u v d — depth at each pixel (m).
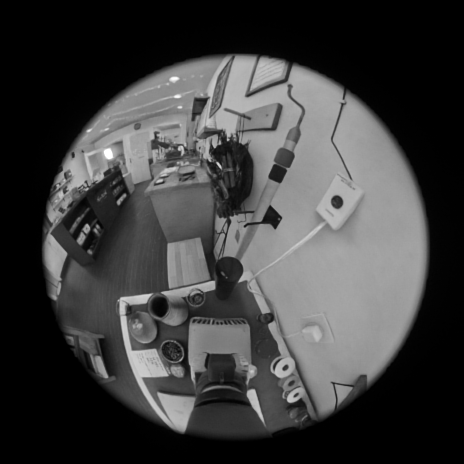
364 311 0.064
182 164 0.849
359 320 0.068
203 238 1.015
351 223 0.090
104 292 0.577
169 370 0.127
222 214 0.339
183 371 0.128
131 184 1.821
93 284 0.530
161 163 0.875
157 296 0.178
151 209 1.604
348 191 0.071
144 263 0.989
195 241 0.767
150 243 1.171
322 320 0.136
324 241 0.141
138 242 1.132
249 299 0.319
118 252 0.948
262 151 0.210
